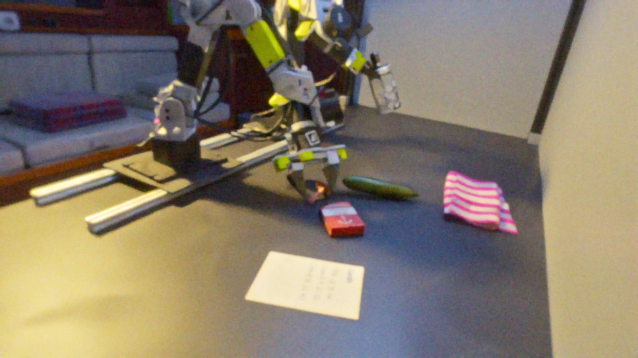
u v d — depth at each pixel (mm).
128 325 424
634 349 263
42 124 1717
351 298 501
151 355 391
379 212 744
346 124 1365
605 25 741
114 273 501
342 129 1296
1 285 461
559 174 762
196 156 795
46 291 459
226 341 417
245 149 1006
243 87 3068
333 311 475
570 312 429
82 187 699
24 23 1925
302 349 417
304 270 547
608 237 378
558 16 1279
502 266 611
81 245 550
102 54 2238
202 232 614
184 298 472
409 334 454
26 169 1578
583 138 634
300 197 770
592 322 355
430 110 1581
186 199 713
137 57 2432
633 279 296
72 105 1782
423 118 1592
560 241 581
